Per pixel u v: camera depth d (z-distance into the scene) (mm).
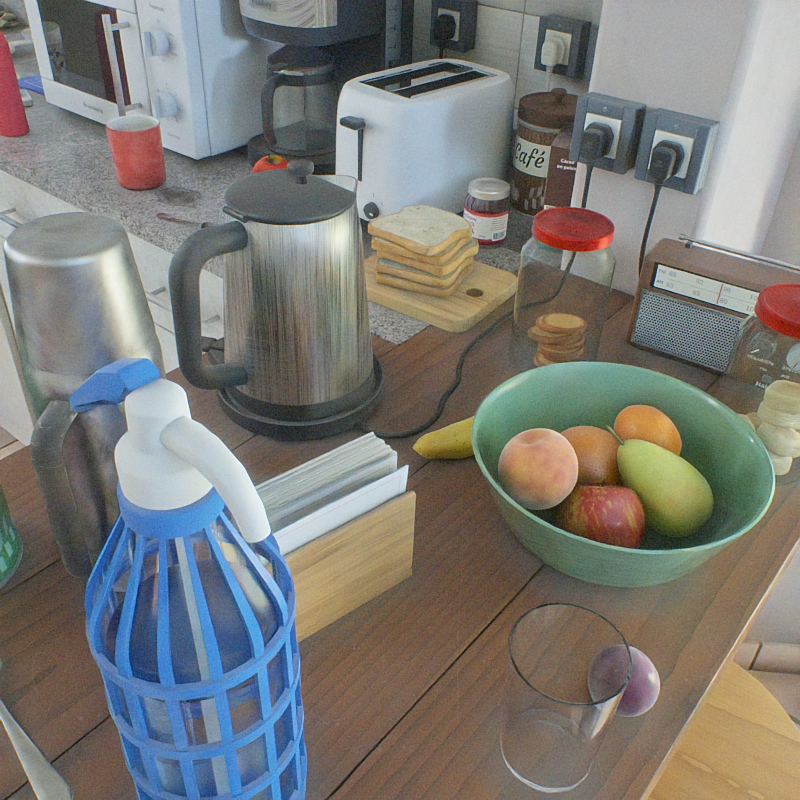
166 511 354
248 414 821
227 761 422
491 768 551
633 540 645
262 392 796
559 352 912
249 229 716
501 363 942
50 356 510
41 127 1541
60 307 492
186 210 1258
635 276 1066
